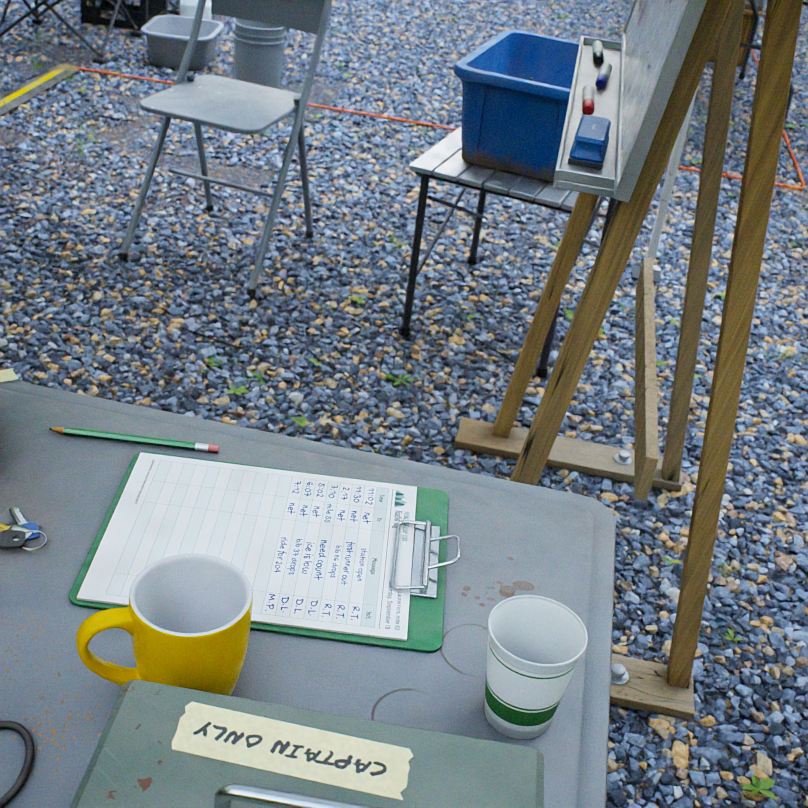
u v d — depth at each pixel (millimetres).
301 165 3220
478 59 2707
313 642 917
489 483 1138
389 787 672
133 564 964
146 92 4496
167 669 779
